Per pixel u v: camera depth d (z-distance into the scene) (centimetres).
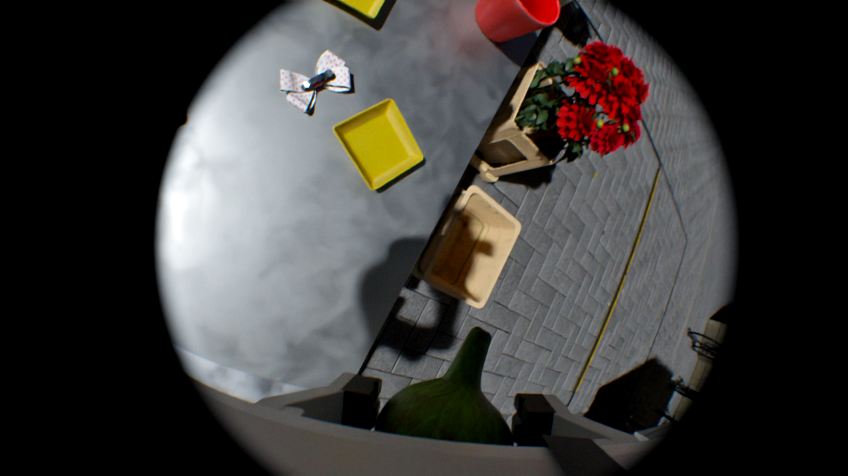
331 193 30.4
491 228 76.0
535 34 43.3
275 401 6.1
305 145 28.1
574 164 136.4
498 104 41.2
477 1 36.2
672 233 242.6
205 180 23.4
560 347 155.9
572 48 124.6
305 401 6.5
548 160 76.8
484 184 106.7
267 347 28.8
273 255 28.0
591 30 132.2
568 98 56.3
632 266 195.6
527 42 42.5
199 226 23.7
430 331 103.5
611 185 161.2
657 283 236.8
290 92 25.6
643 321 231.5
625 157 166.4
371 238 33.7
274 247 28.0
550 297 141.7
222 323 25.9
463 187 101.5
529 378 144.1
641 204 190.0
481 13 34.7
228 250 25.5
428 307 101.3
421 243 37.6
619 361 214.7
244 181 25.5
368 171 31.8
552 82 75.1
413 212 36.3
